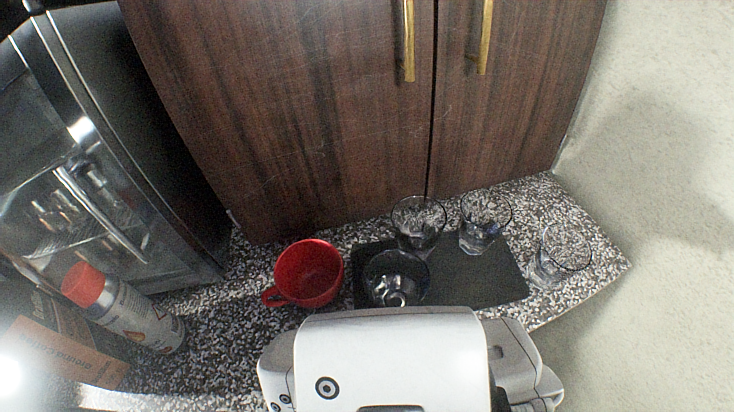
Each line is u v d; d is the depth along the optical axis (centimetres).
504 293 33.3
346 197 40.0
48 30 10.0
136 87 23.0
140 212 24.6
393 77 28.1
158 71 20.2
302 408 6.7
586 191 42.1
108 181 20.6
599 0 23.3
